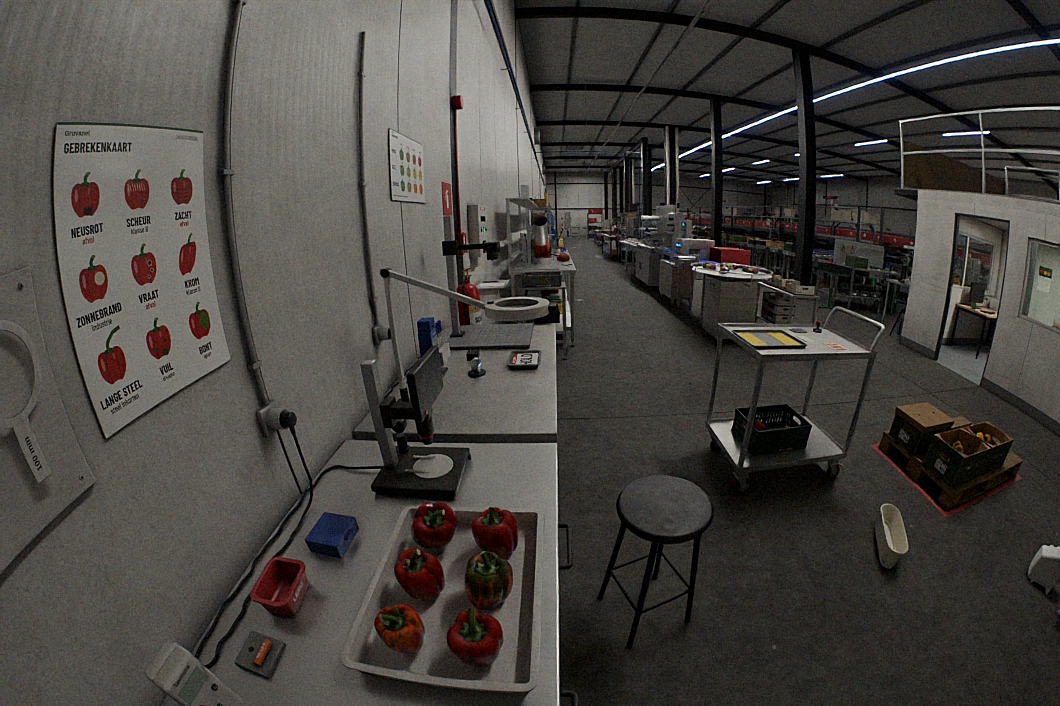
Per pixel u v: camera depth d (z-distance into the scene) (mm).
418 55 1446
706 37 6336
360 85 977
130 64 221
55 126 135
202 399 513
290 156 727
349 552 640
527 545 682
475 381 1435
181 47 307
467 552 662
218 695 243
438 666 435
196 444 487
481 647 405
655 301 6854
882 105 7310
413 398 726
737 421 2206
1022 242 2015
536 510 720
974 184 3512
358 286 1154
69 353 235
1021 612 618
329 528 652
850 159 14361
